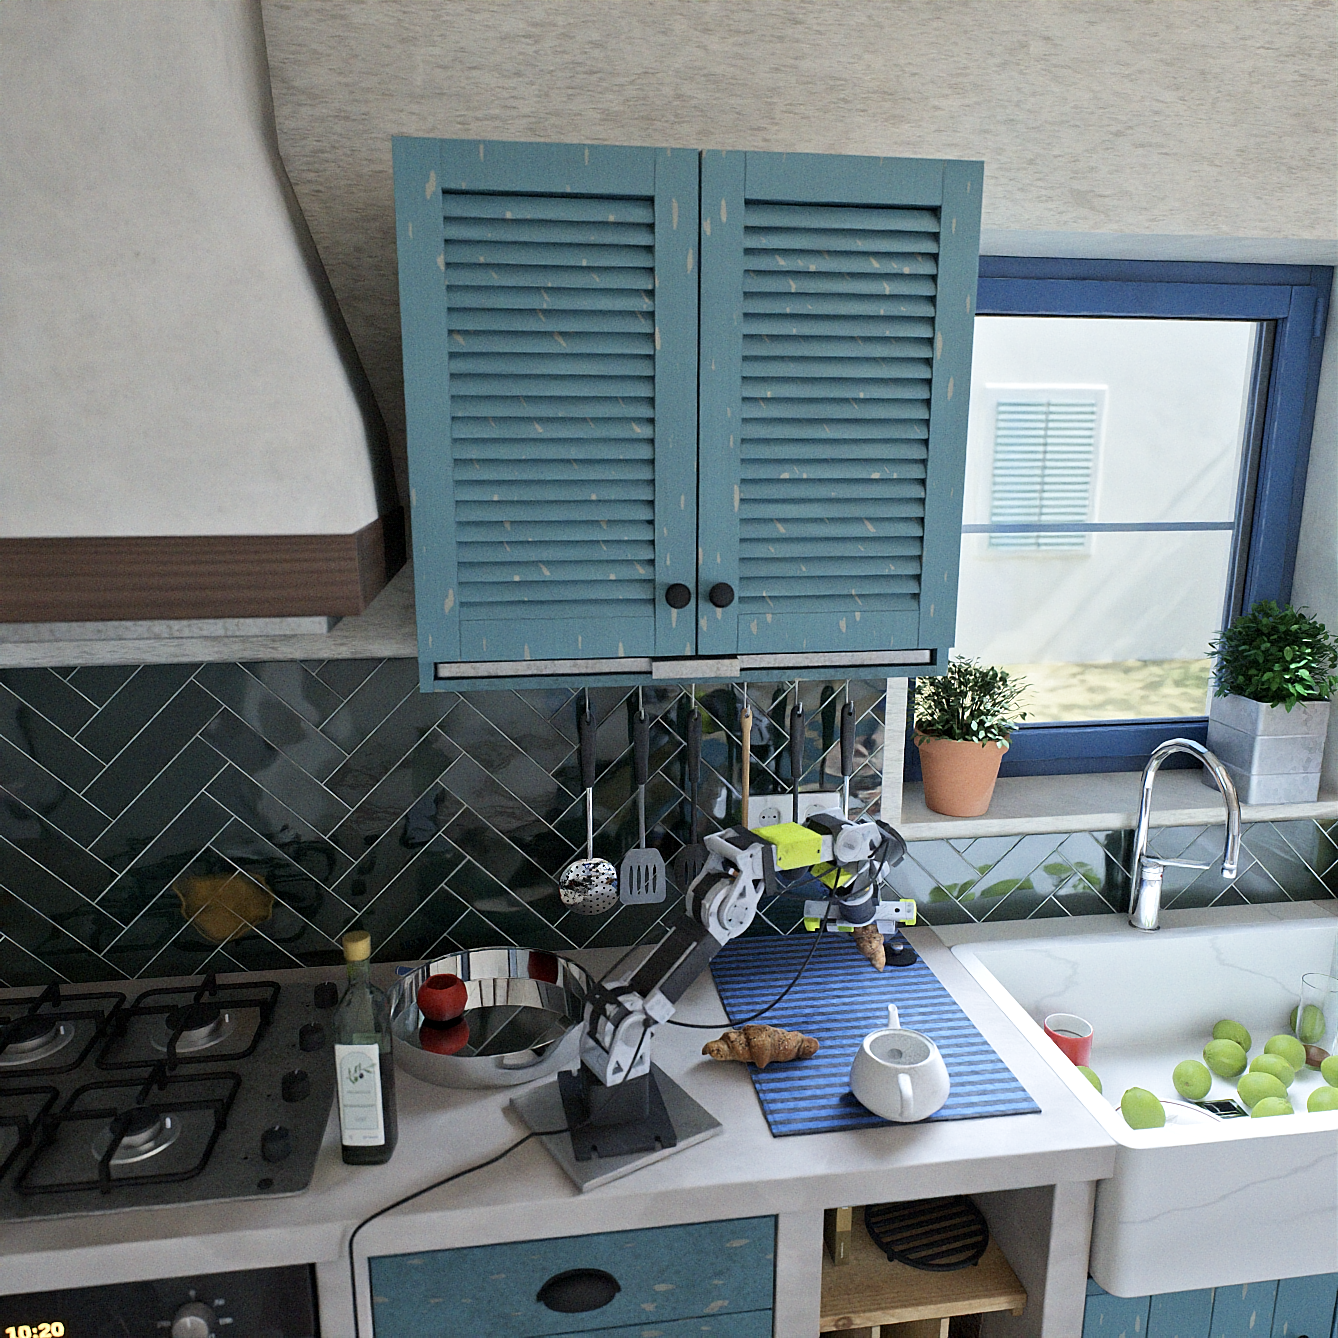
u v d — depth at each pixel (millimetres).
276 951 1747
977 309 1903
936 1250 1522
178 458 1106
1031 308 1916
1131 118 1666
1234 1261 1384
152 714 1636
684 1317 1327
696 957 1357
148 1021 1592
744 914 1375
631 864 1729
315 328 1236
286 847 1712
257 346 1132
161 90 1177
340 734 1686
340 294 1554
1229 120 1689
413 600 1665
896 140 1621
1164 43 1649
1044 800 2000
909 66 1601
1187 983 1901
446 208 1259
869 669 1483
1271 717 1933
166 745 1650
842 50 1582
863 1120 1365
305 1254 1193
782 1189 1267
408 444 1306
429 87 1512
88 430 1093
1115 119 1663
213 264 1144
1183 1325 1451
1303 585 2108
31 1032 1516
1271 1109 1620
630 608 1398
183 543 1104
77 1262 1154
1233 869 1676
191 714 1645
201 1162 1256
